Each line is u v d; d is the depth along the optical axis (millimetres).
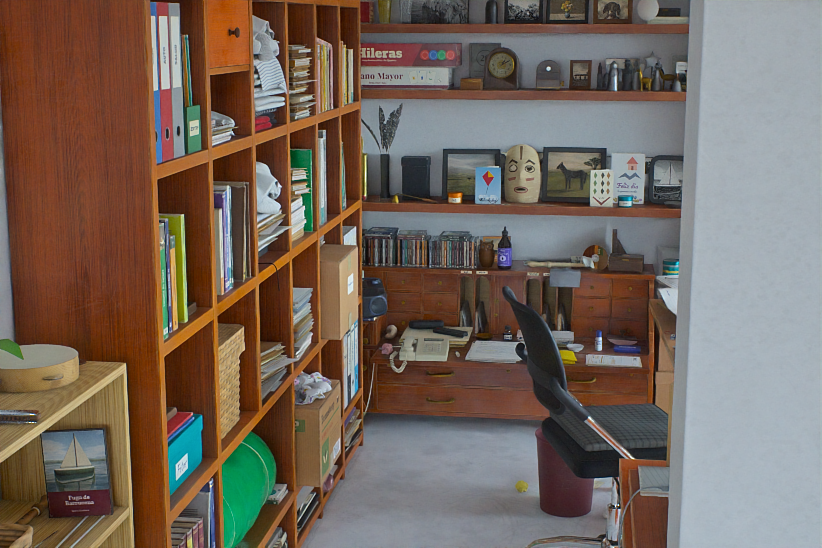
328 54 4496
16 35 2673
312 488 4419
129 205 2711
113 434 2696
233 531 3451
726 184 974
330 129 4663
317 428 4092
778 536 1023
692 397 1011
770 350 994
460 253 5648
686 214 1065
